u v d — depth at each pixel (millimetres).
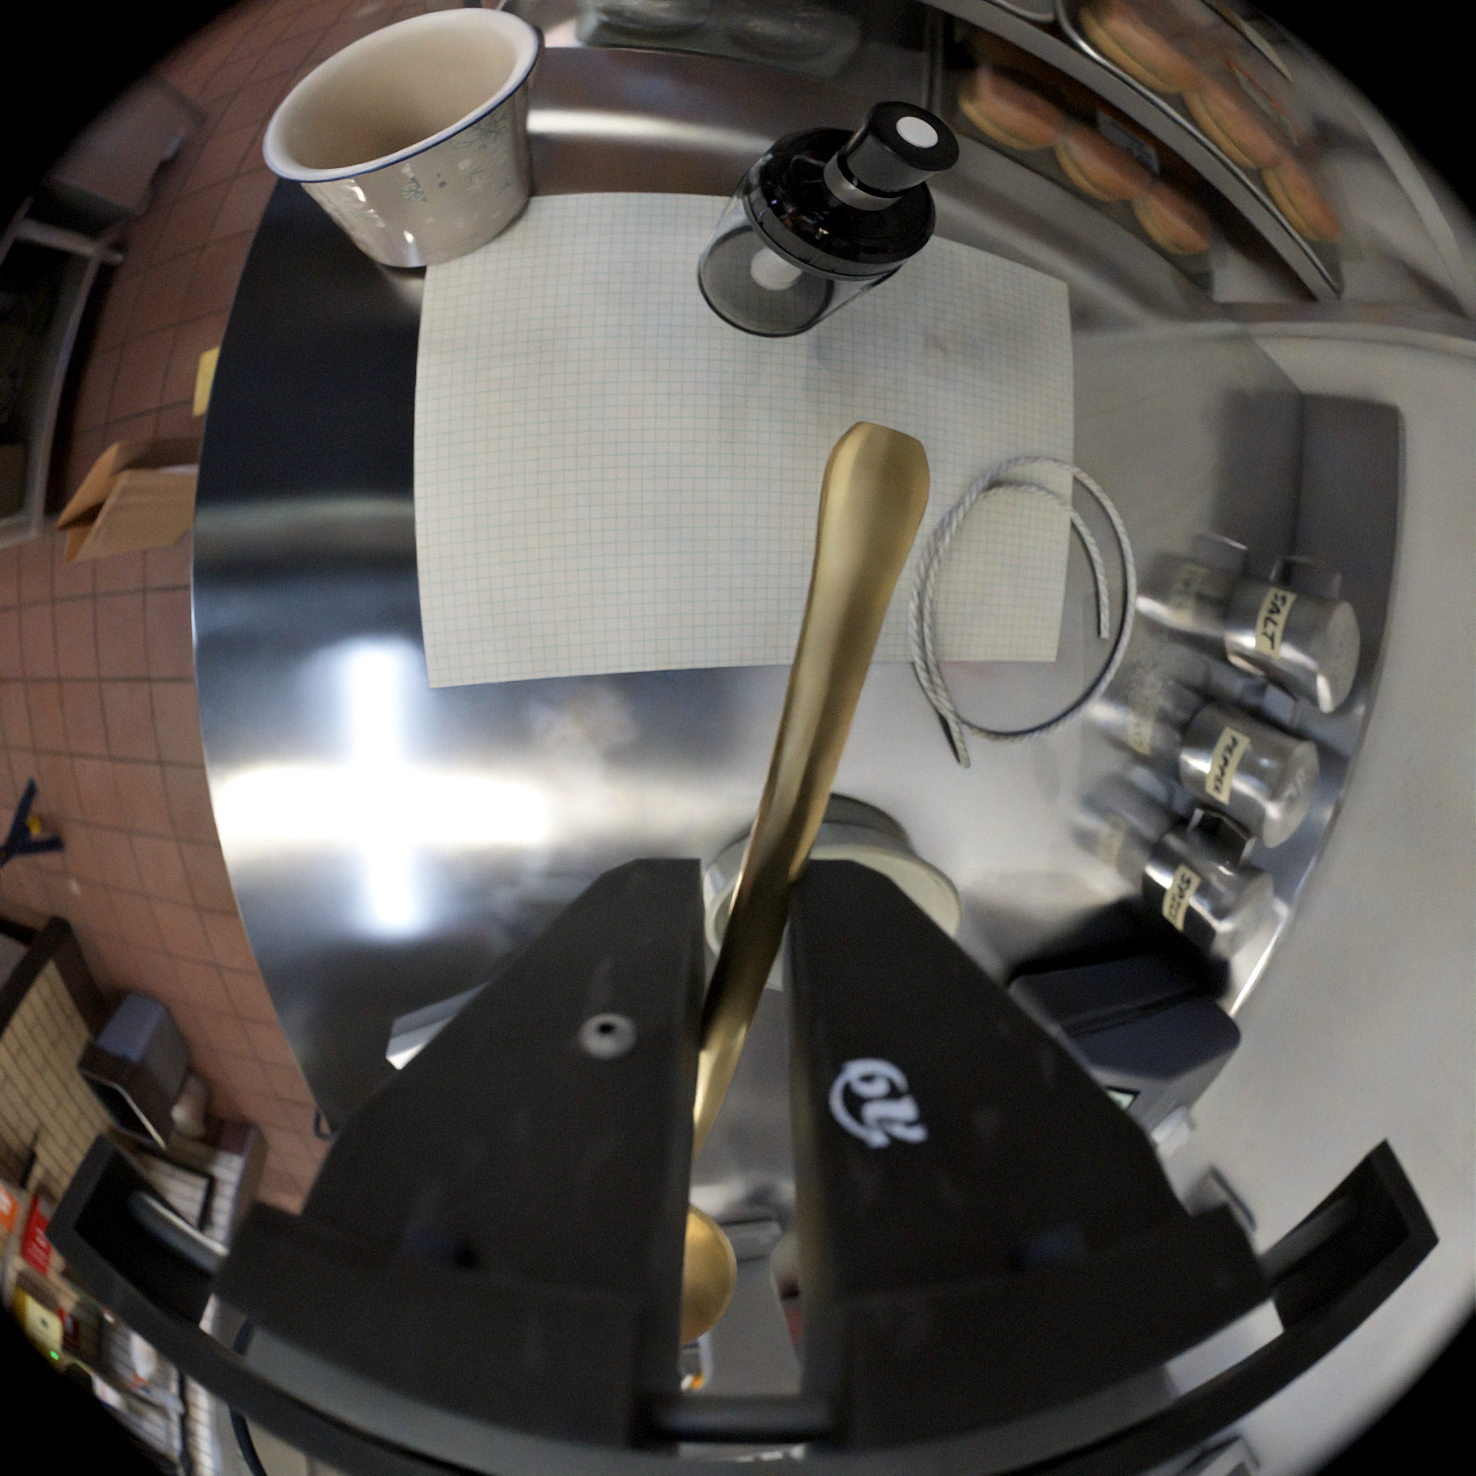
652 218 174
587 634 240
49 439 470
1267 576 316
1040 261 206
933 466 242
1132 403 247
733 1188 430
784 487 234
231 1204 1075
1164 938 438
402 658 225
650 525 229
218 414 158
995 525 259
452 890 270
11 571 598
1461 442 131
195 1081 1251
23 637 681
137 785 945
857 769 293
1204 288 323
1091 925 394
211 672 201
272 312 147
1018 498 256
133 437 660
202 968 1158
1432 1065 159
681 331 199
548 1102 53
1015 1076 55
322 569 202
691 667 255
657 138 155
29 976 707
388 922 268
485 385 191
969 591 269
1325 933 296
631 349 198
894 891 89
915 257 199
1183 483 272
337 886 255
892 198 105
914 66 213
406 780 245
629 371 202
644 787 272
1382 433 199
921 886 324
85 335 455
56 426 526
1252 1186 285
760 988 91
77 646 772
